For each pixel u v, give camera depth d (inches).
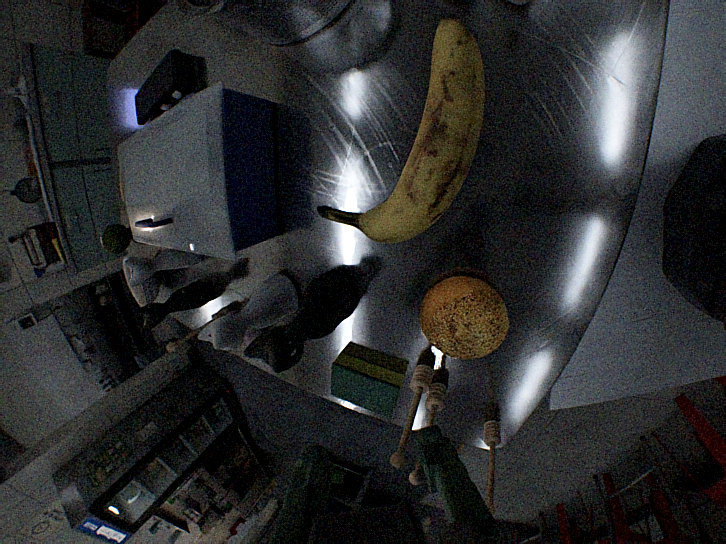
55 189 27.72
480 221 6.62
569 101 4.29
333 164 7.65
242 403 90.91
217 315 12.62
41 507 26.70
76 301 86.34
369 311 9.35
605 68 3.45
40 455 30.21
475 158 6.00
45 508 27.51
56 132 24.56
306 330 7.11
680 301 6.91
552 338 6.90
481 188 6.26
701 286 5.15
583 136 4.50
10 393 57.94
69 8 20.75
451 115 4.61
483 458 50.61
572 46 3.59
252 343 6.19
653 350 8.25
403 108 6.15
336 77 6.39
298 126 7.53
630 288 8.15
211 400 75.87
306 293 8.26
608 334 9.33
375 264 8.49
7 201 24.32
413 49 5.27
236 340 7.46
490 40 4.41
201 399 75.28
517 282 6.80
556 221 5.69
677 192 5.45
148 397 69.21
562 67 3.97
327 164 7.72
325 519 2.00
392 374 9.85
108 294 107.75
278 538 2.69
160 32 7.76
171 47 7.94
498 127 5.41
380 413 10.18
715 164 3.82
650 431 29.36
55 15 19.27
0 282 24.64
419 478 5.88
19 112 21.39
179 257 11.10
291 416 76.36
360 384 9.86
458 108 4.51
